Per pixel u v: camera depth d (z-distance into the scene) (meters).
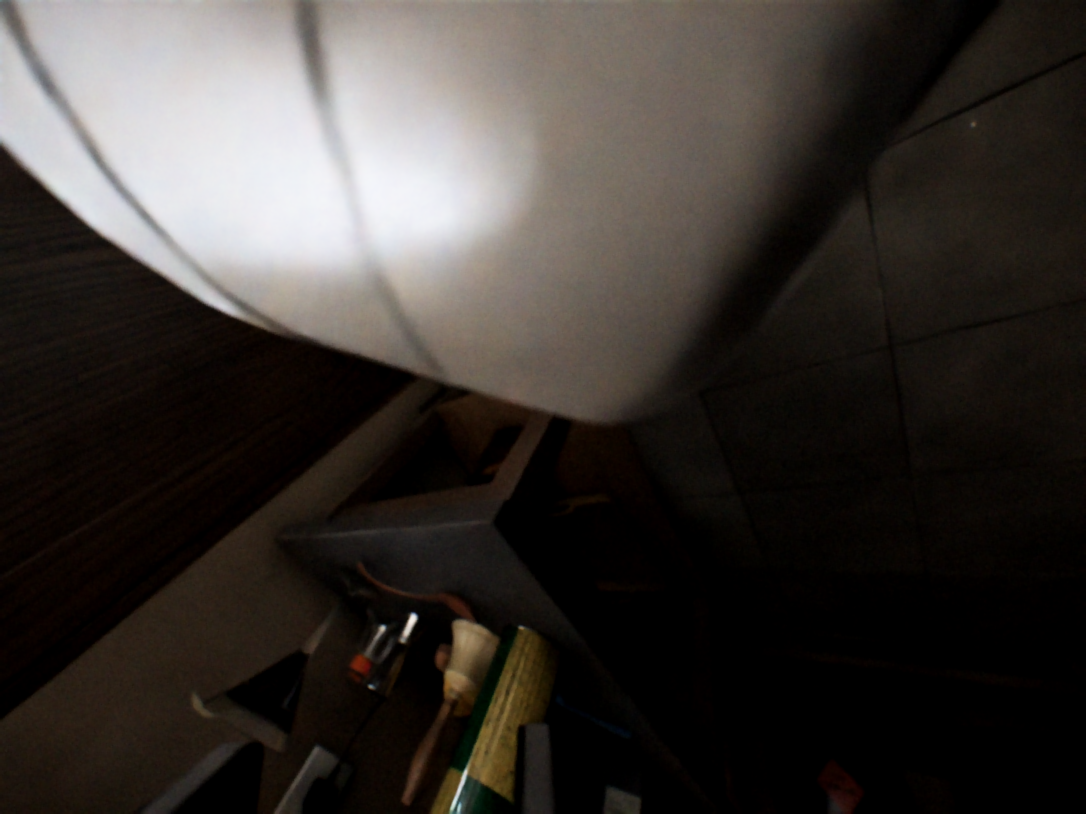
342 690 0.597
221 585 0.510
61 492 0.427
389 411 0.812
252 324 0.642
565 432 0.486
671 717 0.546
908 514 0.712
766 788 1.095
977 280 0.489
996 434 0.582
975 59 0.392
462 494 0.433
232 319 0.619
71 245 0.487
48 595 0.396
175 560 0.480
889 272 0.517
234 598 0.518
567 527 0.898
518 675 0.361
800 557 0.871
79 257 0.490
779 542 0.869
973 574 0.734
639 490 0.745
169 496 0.493
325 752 0.549
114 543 0.443
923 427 0.615
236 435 0.572
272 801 0.495
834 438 0.679
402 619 0.559
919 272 0.505
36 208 0.470
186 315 0.569
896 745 1.041
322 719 0.564
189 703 0.457
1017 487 0.614
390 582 0.481
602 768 0.511
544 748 0.066
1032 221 0.442
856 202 0.488
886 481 0.690
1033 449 0.575
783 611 1.002
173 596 0.470
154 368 0.522
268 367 0.645
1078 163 0.406
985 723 0.806
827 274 0.544
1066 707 0.749
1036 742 0.745
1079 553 0.639
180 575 0.480
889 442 0.648
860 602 0.883
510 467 0.404
